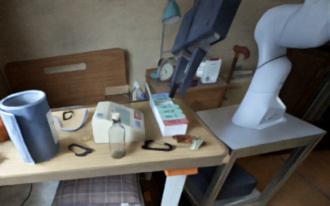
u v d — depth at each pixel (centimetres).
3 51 130.7
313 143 81.0
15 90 142.9
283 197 126.0
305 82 117.5
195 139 43.1
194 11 40.2
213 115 96.7
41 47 129.5
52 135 45.8
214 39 36.4
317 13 56.3
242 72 123.8
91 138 52.7
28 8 115.4
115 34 125.2
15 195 96.0
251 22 122.0
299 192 127.3
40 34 124.5
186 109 59.8
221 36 35.9
